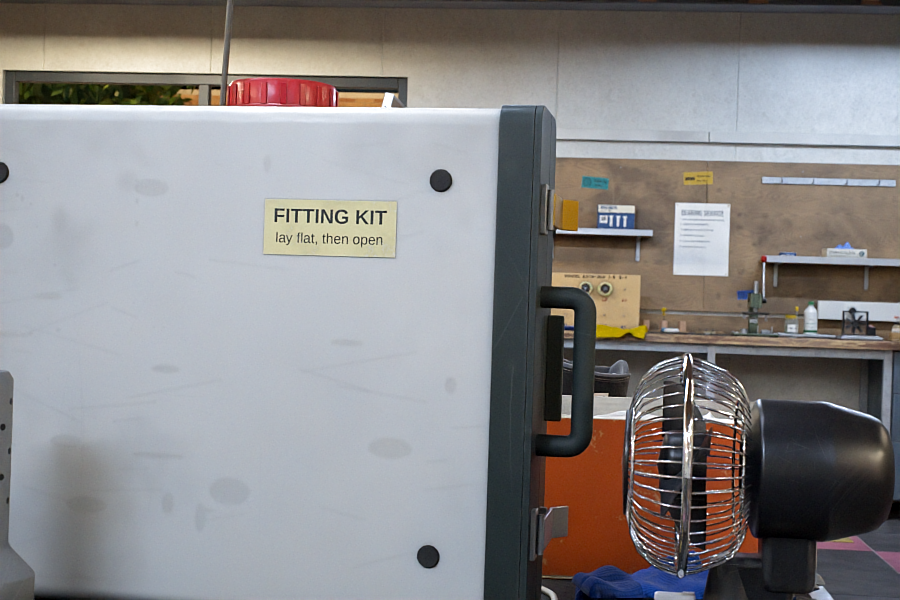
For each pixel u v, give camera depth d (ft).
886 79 25.297
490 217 3.637
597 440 4.453
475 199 3.645
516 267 3.615
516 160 3.617
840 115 25.373
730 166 25.485
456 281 3.652
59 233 3.846
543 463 3.907
